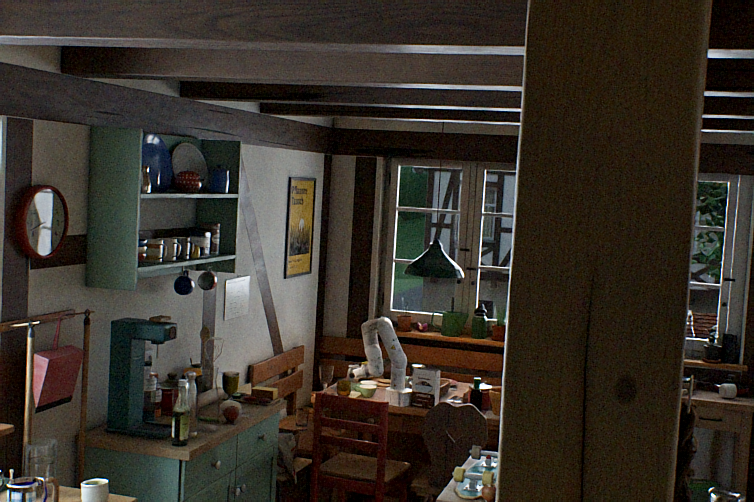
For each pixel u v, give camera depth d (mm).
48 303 3723
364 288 6627
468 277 6482
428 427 4953
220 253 4779
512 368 1159
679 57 1088
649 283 1110
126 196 3869
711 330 5965
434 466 4958
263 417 4506
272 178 5691
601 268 1124
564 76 1124
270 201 5687
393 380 5383
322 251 6597
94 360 4052
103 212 3901
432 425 4948
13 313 3527
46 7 2639
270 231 5720
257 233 5541
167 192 4273
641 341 1115
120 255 3890
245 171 5325
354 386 5743
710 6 1085
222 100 4631
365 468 5189
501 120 5073
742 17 2152
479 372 6410
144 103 4274
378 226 6578
